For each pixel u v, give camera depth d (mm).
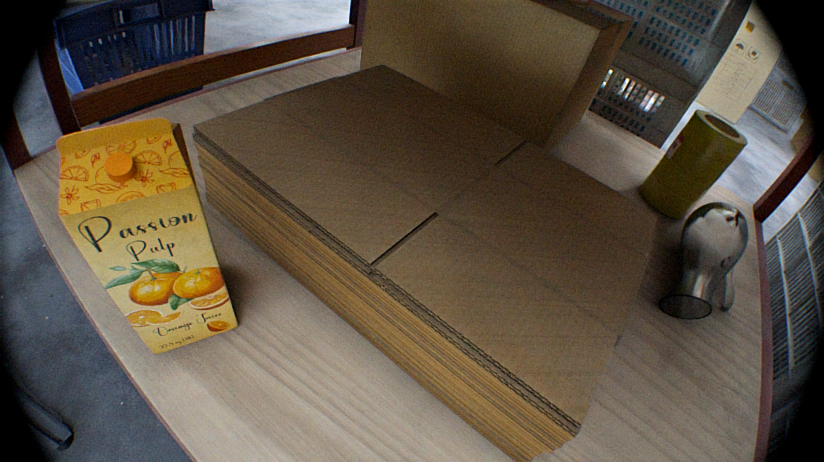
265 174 391
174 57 909
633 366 457
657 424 407
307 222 368
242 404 342
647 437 393
